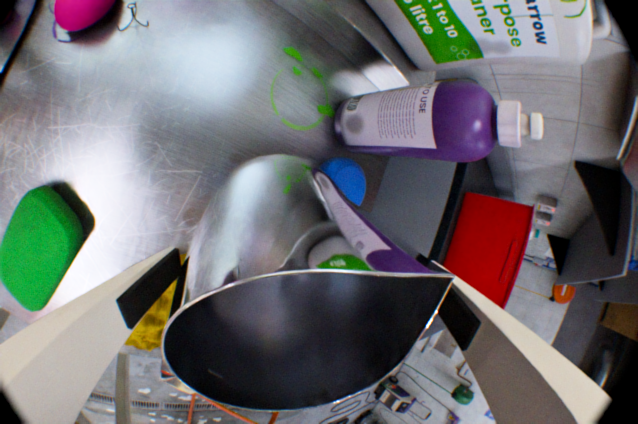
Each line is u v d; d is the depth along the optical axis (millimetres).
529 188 640
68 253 105
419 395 2658
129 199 156
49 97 91
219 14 157
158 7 125
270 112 211
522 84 288
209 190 195
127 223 158
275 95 209
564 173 413
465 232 506
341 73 245
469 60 180
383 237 65
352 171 244
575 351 1113
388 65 224
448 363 2564
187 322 73
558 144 346
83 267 137
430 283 60
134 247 165
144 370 946
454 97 134
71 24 69
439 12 145
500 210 440
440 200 556
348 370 85
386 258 52
